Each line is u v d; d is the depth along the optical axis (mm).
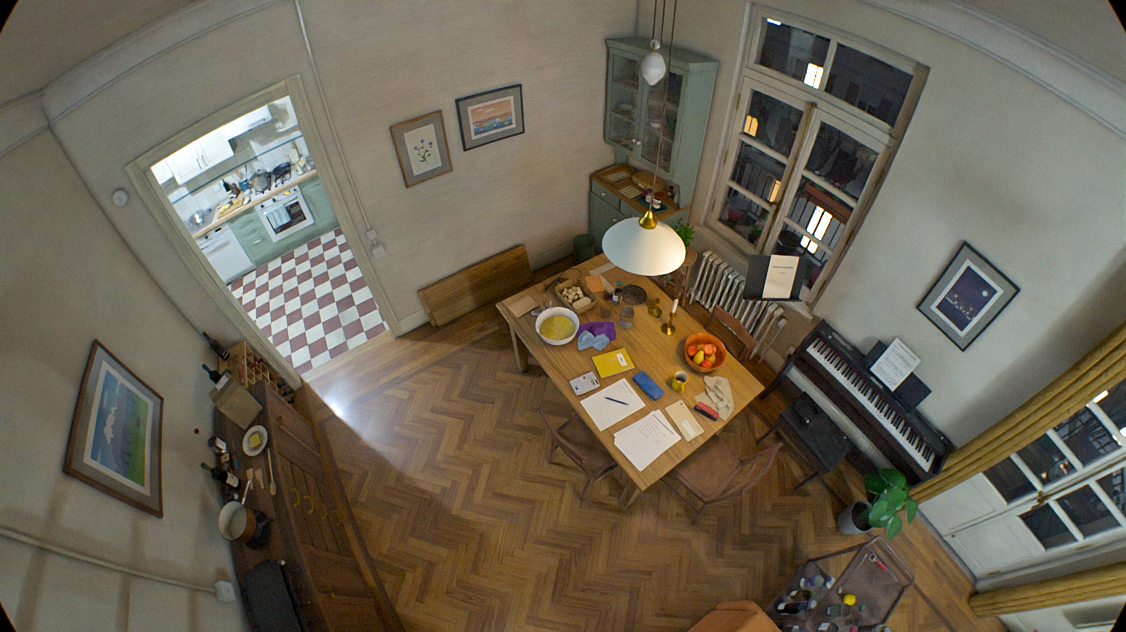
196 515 1257
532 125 2777
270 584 1214
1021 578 1191
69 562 458
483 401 2959
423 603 1974
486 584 2084
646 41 2510
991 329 1329
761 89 2102
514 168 2962
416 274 3082
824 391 2603
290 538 1460
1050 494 1064
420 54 1950
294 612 1155
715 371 2229
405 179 2461
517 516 2389
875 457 2357
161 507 1024
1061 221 821
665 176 2822
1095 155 580
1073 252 802
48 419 600
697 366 2134
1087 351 814
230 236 3559
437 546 2233
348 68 1757
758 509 2336
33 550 356
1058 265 890
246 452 1715
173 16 889
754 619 1306
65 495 561
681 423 2017
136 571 708
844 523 2060
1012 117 867
